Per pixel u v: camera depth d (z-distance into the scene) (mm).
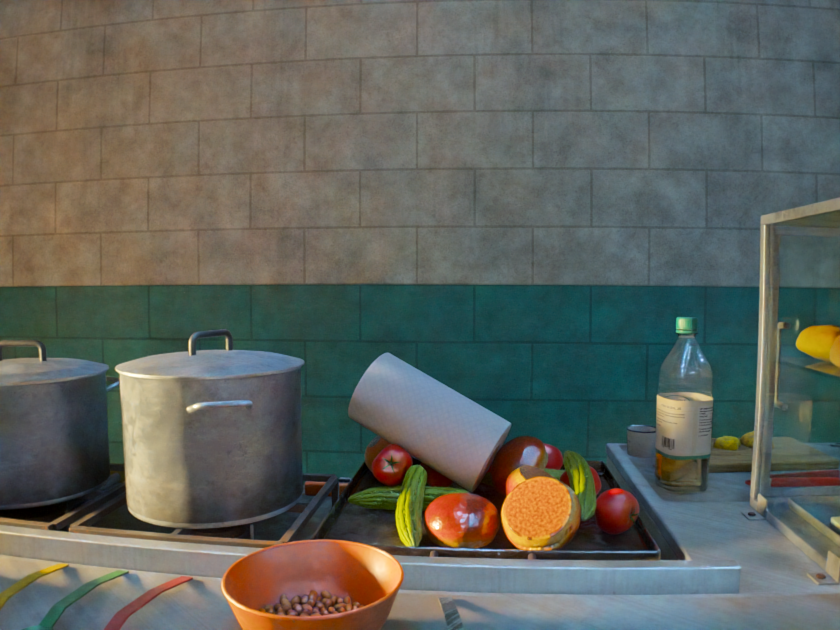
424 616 585
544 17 2188
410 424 992
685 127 2170
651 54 2164
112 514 1166
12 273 2419
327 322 2319
